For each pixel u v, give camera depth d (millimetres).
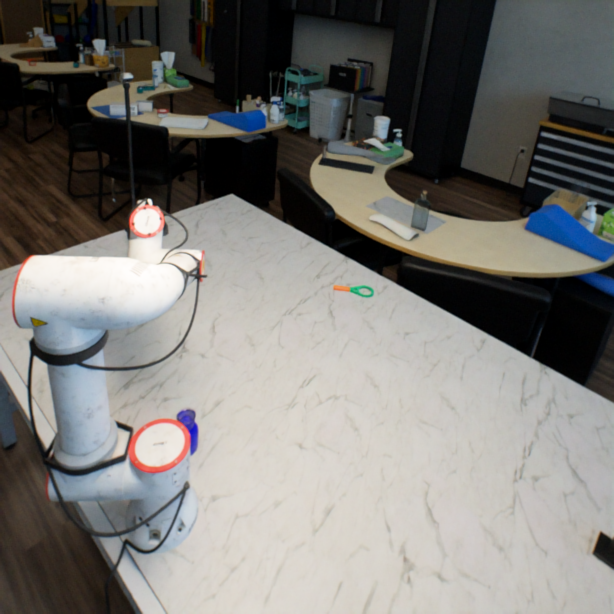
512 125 4649
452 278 1895
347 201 2651
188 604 897
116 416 1251
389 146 3379
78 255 1901
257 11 6064
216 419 1265
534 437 1289
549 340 2451
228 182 3890
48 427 1210
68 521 1733
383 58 5487
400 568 979
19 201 3887
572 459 1237
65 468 891
